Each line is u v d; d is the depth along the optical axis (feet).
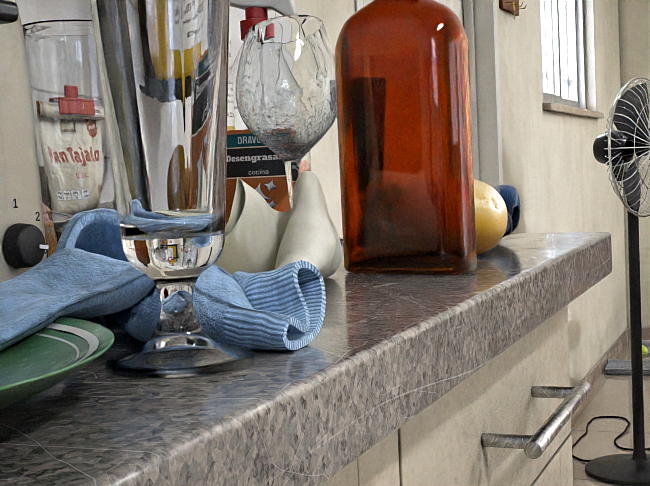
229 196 3.524
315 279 1.561
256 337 1.427
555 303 2.566
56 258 1.552
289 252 2.016
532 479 2.920
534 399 2.959
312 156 6.456
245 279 1.570
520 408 2.802
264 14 3.522
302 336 1.484
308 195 2.214
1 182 1.910
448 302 1.869
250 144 3.479
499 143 10.629
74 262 1.548
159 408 1.126
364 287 2.160
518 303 2.211
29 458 0.947
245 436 1.090
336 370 1.320
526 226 11.773
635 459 11.080
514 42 11.383
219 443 1.040
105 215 1.679
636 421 11.059
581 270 2.900
